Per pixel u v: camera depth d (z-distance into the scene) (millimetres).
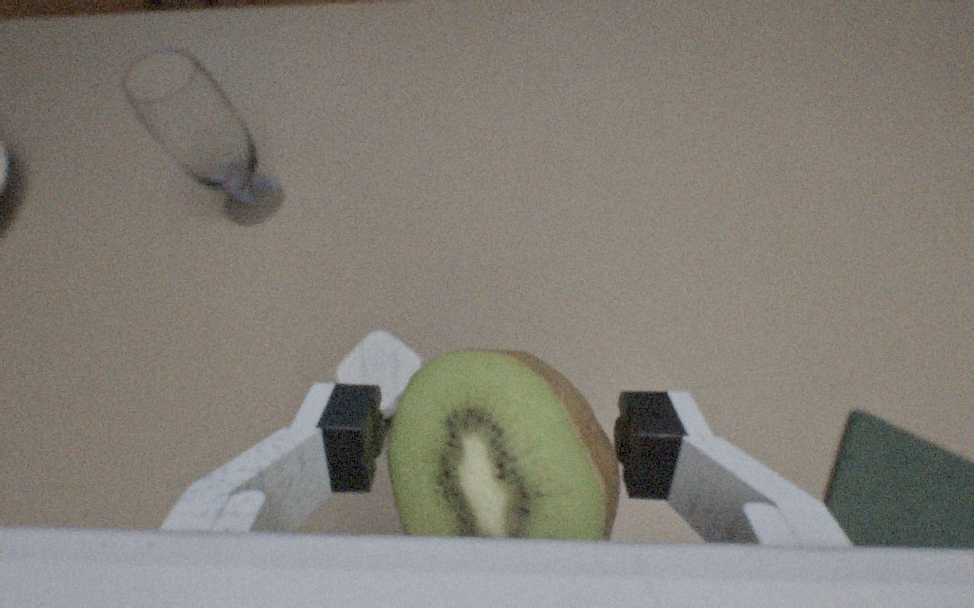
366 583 63
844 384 434
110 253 538
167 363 479
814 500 85
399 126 593
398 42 658
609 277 492
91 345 492
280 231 538
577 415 103
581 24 653
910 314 458
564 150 564
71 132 620
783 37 622
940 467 393
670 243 504
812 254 490
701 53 618
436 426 116
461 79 621
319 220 541
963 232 491
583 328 470
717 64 608
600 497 96
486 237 520
